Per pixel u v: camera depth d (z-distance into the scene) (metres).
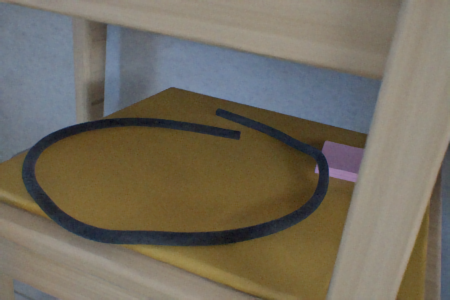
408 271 0.371
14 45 1.151
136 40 1.006
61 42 1.089
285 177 0.497
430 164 0.215
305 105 0.902
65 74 1.116
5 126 1.260
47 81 1.147
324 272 0.358
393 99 0.212
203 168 0.494
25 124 1.227
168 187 0.449
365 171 0.229
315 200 0.437
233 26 0.253
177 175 0.473
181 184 0.457
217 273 0.346
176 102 0.674
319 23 0.235
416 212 0.226
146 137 0.550
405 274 0.367
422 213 0.226
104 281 0.391
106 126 0.556
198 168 0.493
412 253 0.395
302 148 0.546
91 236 0.367
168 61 0.992
